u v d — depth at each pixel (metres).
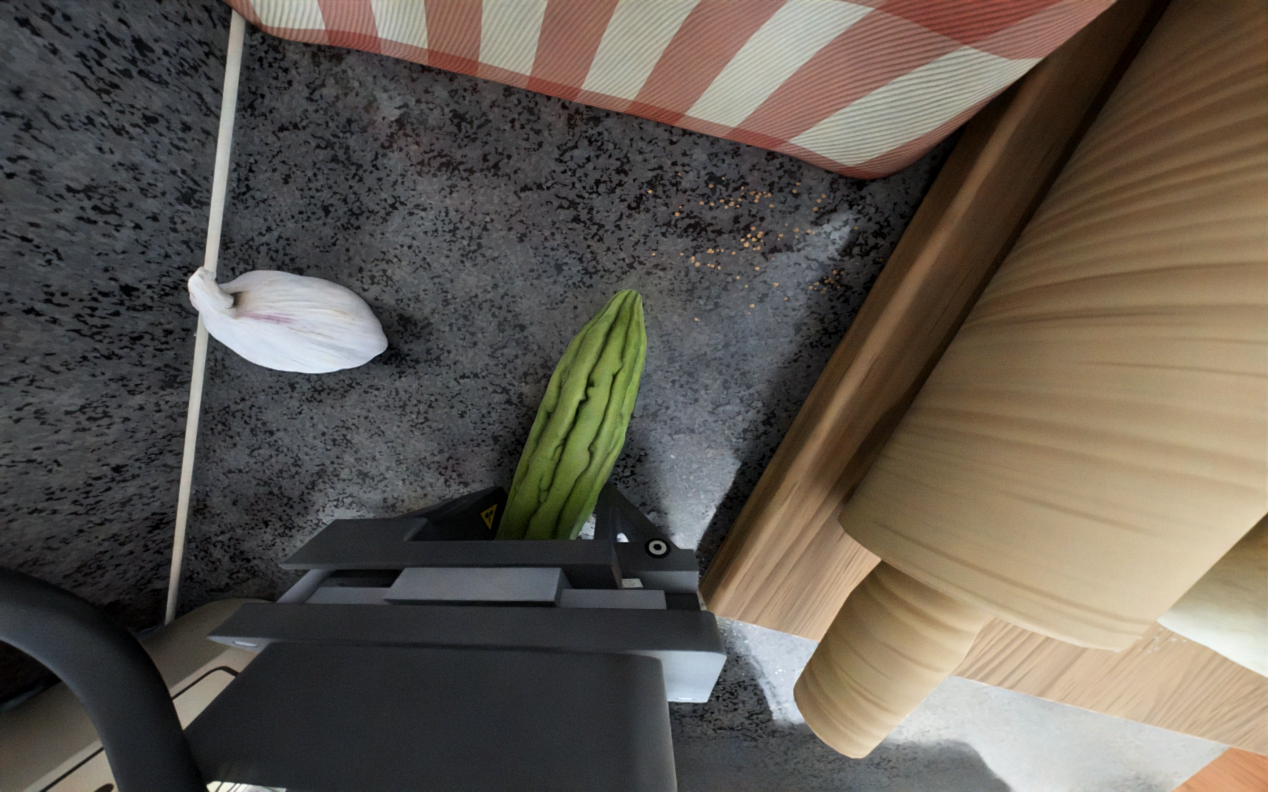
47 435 0.108
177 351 0.129
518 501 0.102
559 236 0.116
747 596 0.121
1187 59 0.059
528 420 0.133
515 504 0.104
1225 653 0.090
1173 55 0.061
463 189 0.115
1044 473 0.060
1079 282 0.062
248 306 0.088
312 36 0.105
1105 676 0.118
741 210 0.110
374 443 0.140
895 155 0.093
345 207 0.119
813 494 0.110
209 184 0.118
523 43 0.092
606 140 0.108
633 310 0.104
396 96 0.110
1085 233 0.064
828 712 0.090
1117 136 0.065
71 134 0.089
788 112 0.092
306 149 0.116
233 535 0.157
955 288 0.093
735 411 0.126
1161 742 0.145
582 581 0.069
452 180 0.115
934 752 0.156
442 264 0.121
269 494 0.150
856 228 0.108
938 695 0.148
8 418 0.099
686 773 0.171
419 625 0.054
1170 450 0.052
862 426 0.104
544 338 0.125
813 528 0.113
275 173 0.118
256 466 0.147
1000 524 0.063
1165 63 0.062
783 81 0.085
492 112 0.109
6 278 0.089
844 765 0.161
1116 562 0.055
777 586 0.119
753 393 0.124
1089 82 0.081
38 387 0.102
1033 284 0.069
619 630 0.050
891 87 0.078
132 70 0.094
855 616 0.090
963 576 0.066
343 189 0.118
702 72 0.088
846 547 0.114
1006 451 0.065
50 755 0.098
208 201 0.120
